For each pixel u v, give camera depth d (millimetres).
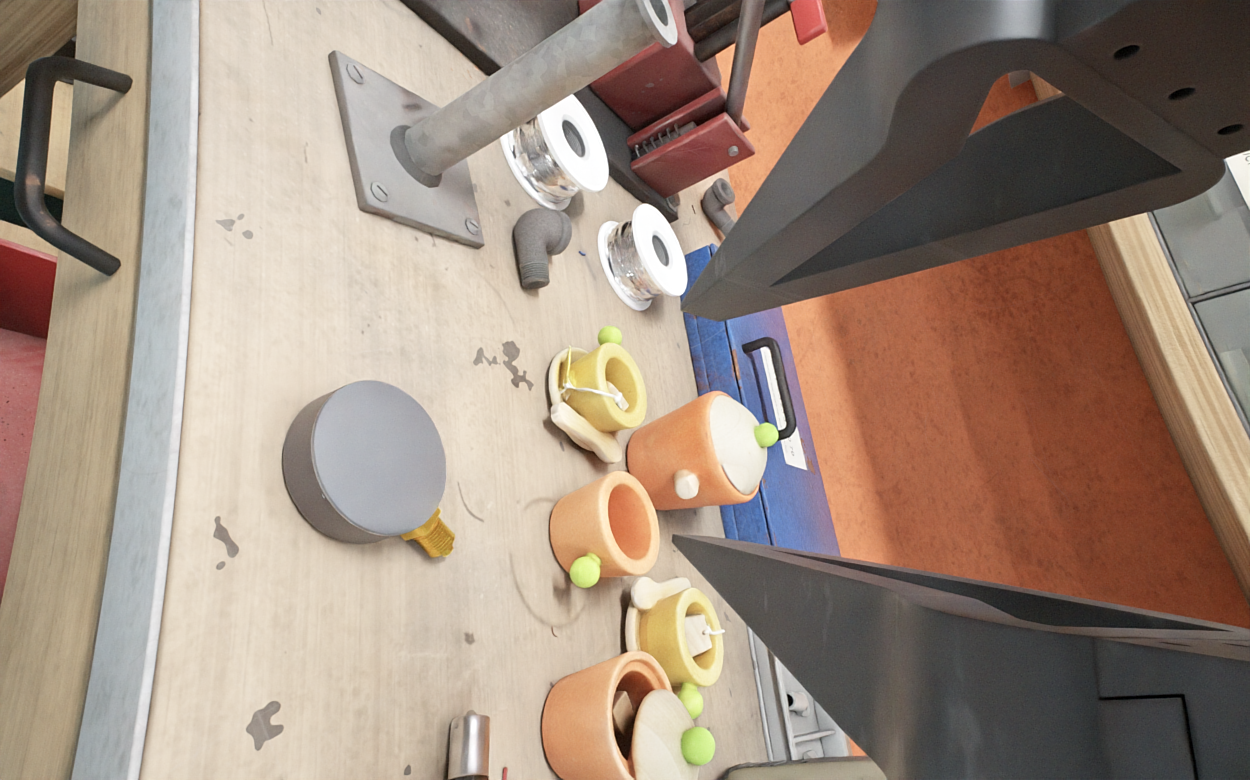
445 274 395
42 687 296
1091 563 628
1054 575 639
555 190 493
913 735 73
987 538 670
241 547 264
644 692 374
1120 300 602
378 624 300
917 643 74
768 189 121
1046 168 114
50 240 333
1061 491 649
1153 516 615
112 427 319
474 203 426
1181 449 577
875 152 98
